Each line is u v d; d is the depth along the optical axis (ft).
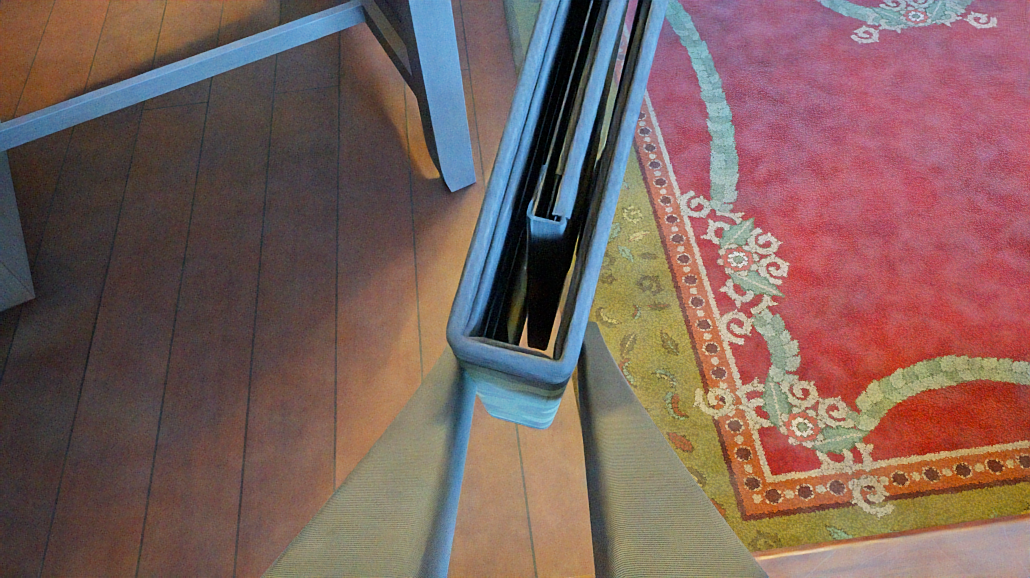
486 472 3.659
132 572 3.488
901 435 3.628
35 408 3.990
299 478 3.695
